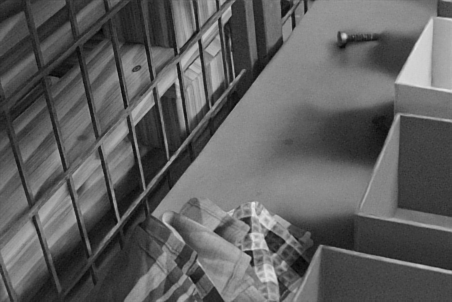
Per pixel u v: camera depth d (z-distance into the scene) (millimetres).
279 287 581
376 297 499
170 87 878
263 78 880
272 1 954
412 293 483
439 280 467
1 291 764
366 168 717
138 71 813
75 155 700
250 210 621
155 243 582
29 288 763
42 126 749
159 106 794
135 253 588
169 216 617
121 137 785
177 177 903
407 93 651
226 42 980
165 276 571
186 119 853
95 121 697
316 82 856
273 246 610
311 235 652
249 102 843
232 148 776
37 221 640
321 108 812
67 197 715
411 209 651
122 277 587
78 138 723
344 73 863
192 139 859
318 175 720
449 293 468
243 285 564
